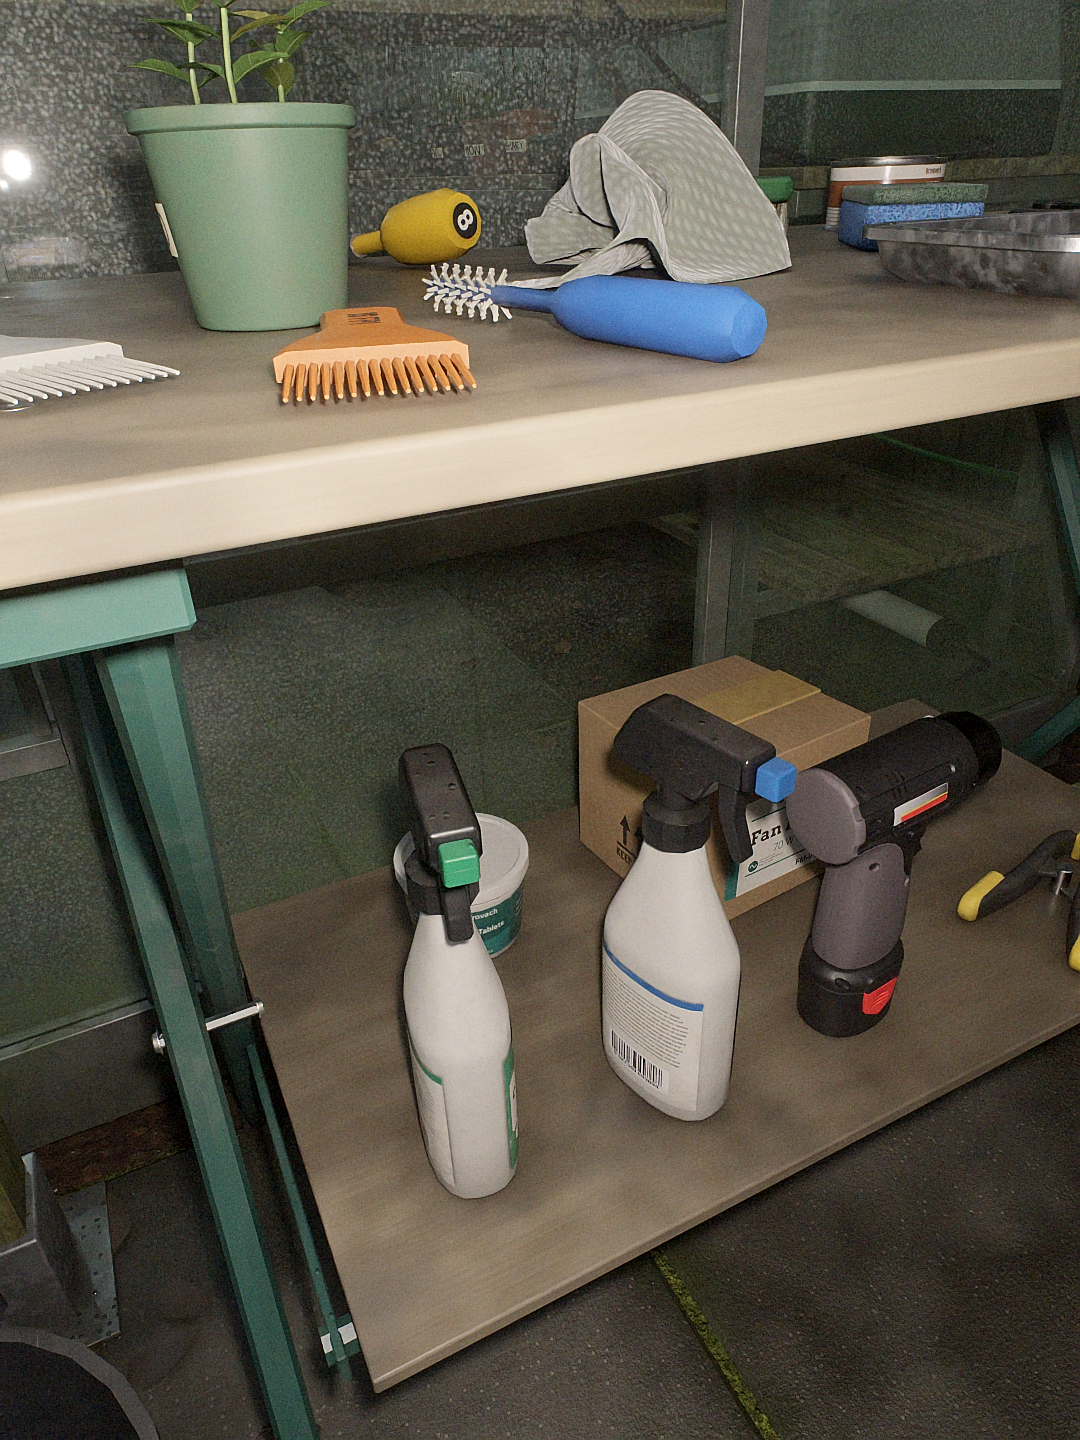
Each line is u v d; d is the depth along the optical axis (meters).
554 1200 0.542
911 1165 0.880
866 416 0.257
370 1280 0.507
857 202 0.576
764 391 0.239
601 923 0.739
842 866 0.580
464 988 0.481
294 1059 0.636
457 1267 0.511
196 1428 0.715
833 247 0.586
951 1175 0.870
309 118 0.319
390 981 0.694
